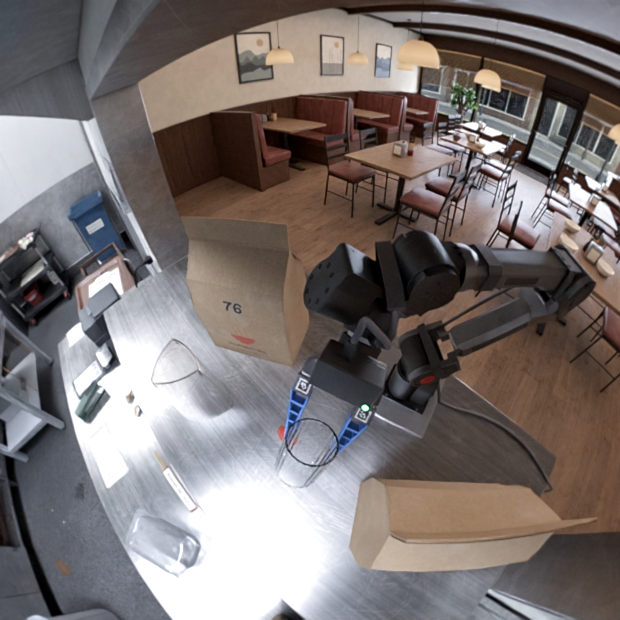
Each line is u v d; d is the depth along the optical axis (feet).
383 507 0.789
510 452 1.396
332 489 1.367
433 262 0.760
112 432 2.151
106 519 3.436
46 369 5.555
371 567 0.627
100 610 2.053
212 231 1.332
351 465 1.455
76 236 7.524
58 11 0.303
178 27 0.347
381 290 0.840
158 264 2.532
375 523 0.847
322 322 2.127
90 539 3.068
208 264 1.439
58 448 4.196
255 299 1.430
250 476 1.413
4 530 2.159
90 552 2.885
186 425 1.602
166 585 1.300
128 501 1.739
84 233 7.092
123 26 0.280
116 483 1.828
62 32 0.462
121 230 8.984
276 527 1.223
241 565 1.456
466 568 0.603
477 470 1.359
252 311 1.493
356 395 0.772
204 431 1.583
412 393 1.574
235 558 1.543
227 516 1.250
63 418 4.704
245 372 1.861
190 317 2.185
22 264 6.094
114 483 1.824
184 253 2.706
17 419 3.767
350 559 1.097
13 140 3.778
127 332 2.091
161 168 1.961
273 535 1.192
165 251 2.509
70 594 2.122
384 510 0.769
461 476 1.350
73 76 0.965
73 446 4.306
